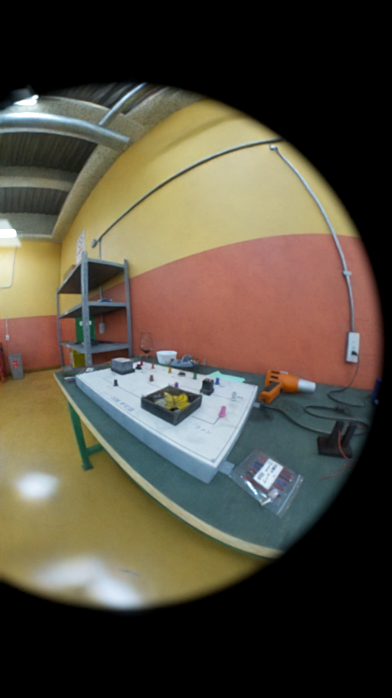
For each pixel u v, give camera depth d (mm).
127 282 1323
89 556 203
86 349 1157
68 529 367
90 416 390
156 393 368
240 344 632
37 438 1199
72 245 2772
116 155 1004
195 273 795
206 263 717
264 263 437
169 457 213
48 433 1307
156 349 1167
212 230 618
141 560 183
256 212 354
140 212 1054
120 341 1581
